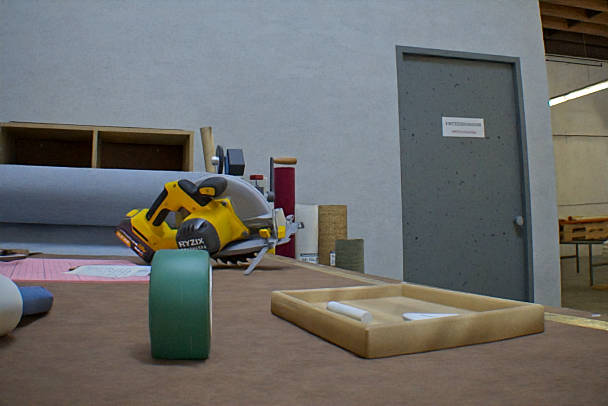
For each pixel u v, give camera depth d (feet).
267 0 10.924
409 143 11.265
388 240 10.628
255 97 10.468
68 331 1.375
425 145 11.357
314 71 10.899
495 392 0.868
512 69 12.359
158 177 5.699
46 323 1.461
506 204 11.626
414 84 11.565
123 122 9.704
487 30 12.254
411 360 1.130
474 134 11.724
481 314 1.267
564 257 28.311
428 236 10.980
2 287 1.164
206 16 10.516
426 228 11.002
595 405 0.745
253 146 10.273
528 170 11.806
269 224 3.586
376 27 11.472
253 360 1.155
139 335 1.383
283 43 10.837
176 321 1.114
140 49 10.044
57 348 1.175
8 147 8.438
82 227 5.673
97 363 1.072
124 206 5.515
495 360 1.082
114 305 1.873
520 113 12.034
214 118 10.175
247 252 3.483
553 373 0.946
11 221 5.317
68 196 5.355
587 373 0.918
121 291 2.266
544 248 11.577
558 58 41.283
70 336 1.315
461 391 0.890
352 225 10.490
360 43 11.296
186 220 3.460
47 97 9.409
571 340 1.195
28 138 9.137
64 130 8.297
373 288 1.921
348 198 10.575
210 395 0.897
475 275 11.099
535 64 12.458
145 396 0.874
